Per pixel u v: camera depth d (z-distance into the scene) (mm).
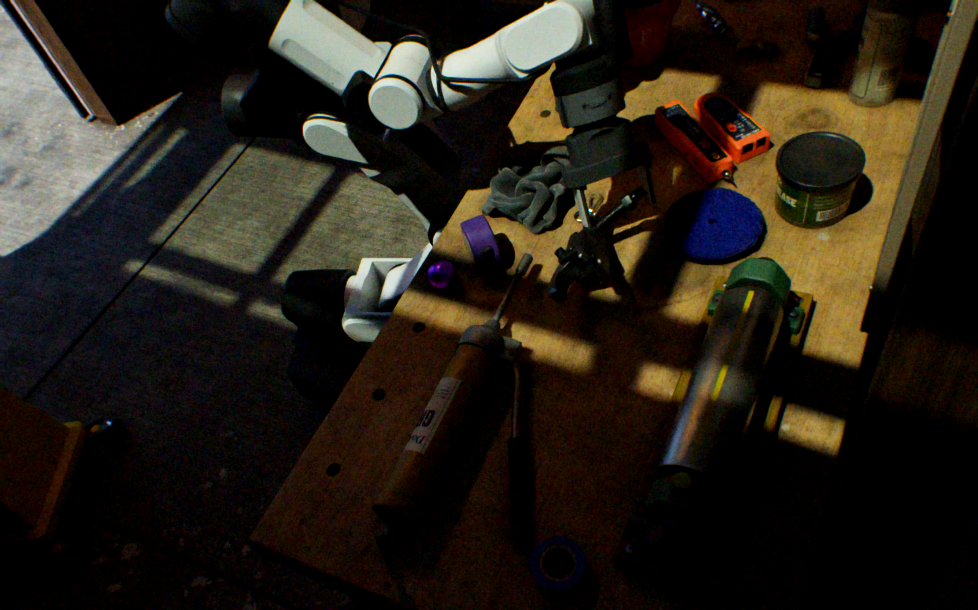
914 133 758
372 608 1203
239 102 1545
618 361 1096
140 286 2660
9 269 2819
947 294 543
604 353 1108
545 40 1056
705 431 885
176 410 2325
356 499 1041
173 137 3124
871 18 1204
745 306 974
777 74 1385
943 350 582
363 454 1080
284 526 1037
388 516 968
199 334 2487
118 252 2779
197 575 2005
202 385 2364
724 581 875
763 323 965
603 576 926
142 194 2947
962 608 631
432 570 966
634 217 1249
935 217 502
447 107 1186
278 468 2146
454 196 1653
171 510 2129
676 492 842
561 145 1289
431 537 991
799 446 979
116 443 2265
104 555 2086
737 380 921
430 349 1166
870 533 805
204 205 2853
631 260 1199
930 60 1335
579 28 1035
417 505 969
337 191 2776
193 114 3193
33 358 2547
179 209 2862
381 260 2063
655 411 1040
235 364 2389
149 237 2799
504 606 926
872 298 762
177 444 2253
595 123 1103
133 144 3139
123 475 2223
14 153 3228
